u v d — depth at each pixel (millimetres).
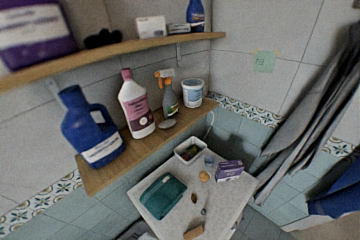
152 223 557
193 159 778
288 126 536
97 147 361
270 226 1063
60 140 399
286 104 595
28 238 419
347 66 292
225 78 797
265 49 546
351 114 402
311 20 371
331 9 316
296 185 743
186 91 599
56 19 188
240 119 866
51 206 455
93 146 351
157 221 563
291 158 564
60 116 372
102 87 436
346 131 437
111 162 421
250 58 621
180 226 539
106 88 448
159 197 609
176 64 632
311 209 608
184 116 596
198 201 625
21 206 365
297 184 734
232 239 1035
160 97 656
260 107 715
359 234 827
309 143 497
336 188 464
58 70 183
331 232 904
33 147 343
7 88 144
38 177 383
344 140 454
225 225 522
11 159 307
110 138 386
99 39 273
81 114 302
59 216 499
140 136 497
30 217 401
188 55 660
